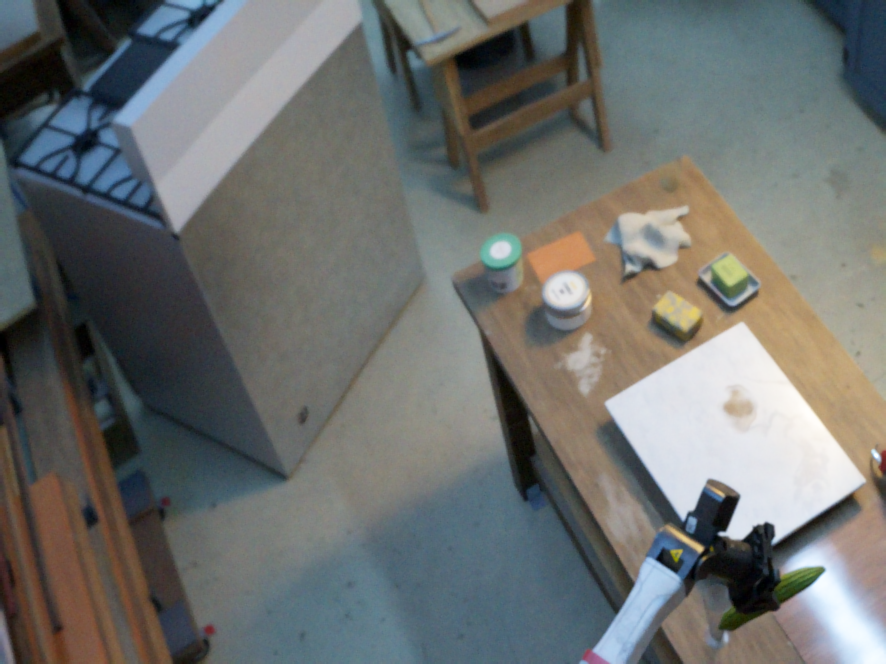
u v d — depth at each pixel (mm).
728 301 2434
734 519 2153
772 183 3648
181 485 3131
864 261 3502
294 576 3004
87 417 2592
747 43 3977
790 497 2175
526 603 2976
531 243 2511
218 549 3039
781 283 2463
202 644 2781
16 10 2763
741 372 2302
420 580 3002
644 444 2224
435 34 3034
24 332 2545
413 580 3002
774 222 3569
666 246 2486
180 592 2838
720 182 3647
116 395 3154
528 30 3878
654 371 2354
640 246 2464
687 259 2491
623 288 2452
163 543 2902
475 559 3030
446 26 3079
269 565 3018
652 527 2193
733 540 1709
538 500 3107
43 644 1605
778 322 2414
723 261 2430
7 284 2407
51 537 2016
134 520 2918
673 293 2403
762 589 1719
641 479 2239
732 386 2285
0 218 2511
